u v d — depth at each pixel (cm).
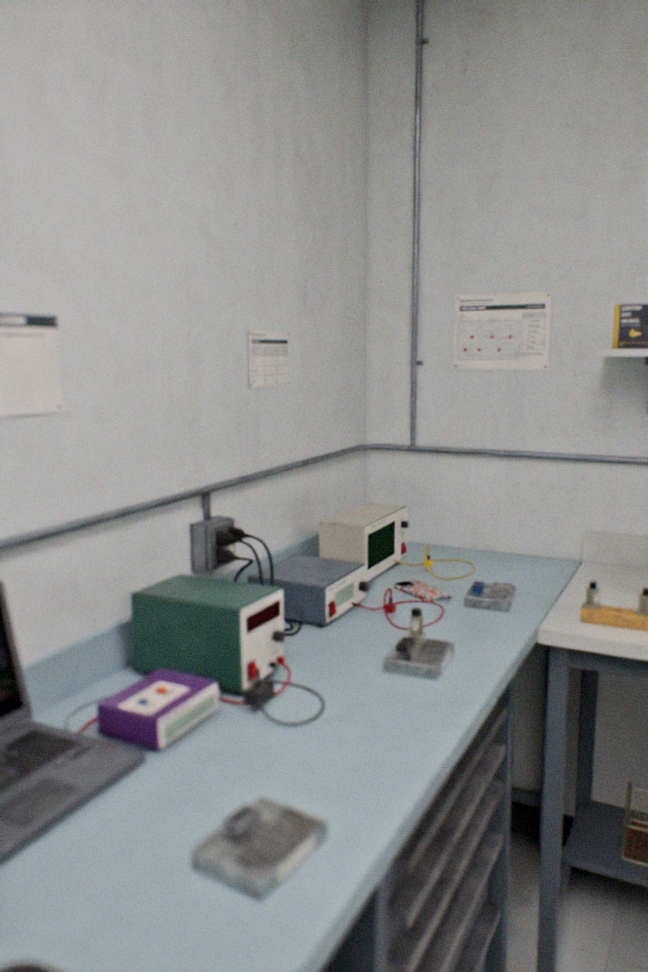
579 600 192.8
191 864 94.9
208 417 175.7
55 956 80.8
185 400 167.8
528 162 219.5
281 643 149.6
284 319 202.4
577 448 225.1
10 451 127.6
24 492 130.7
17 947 82.1
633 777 232.1
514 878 229.4
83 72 136.0
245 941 82.6
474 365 234.3
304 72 202.7
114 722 122.7
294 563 191.1
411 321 241.3
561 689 177.8
